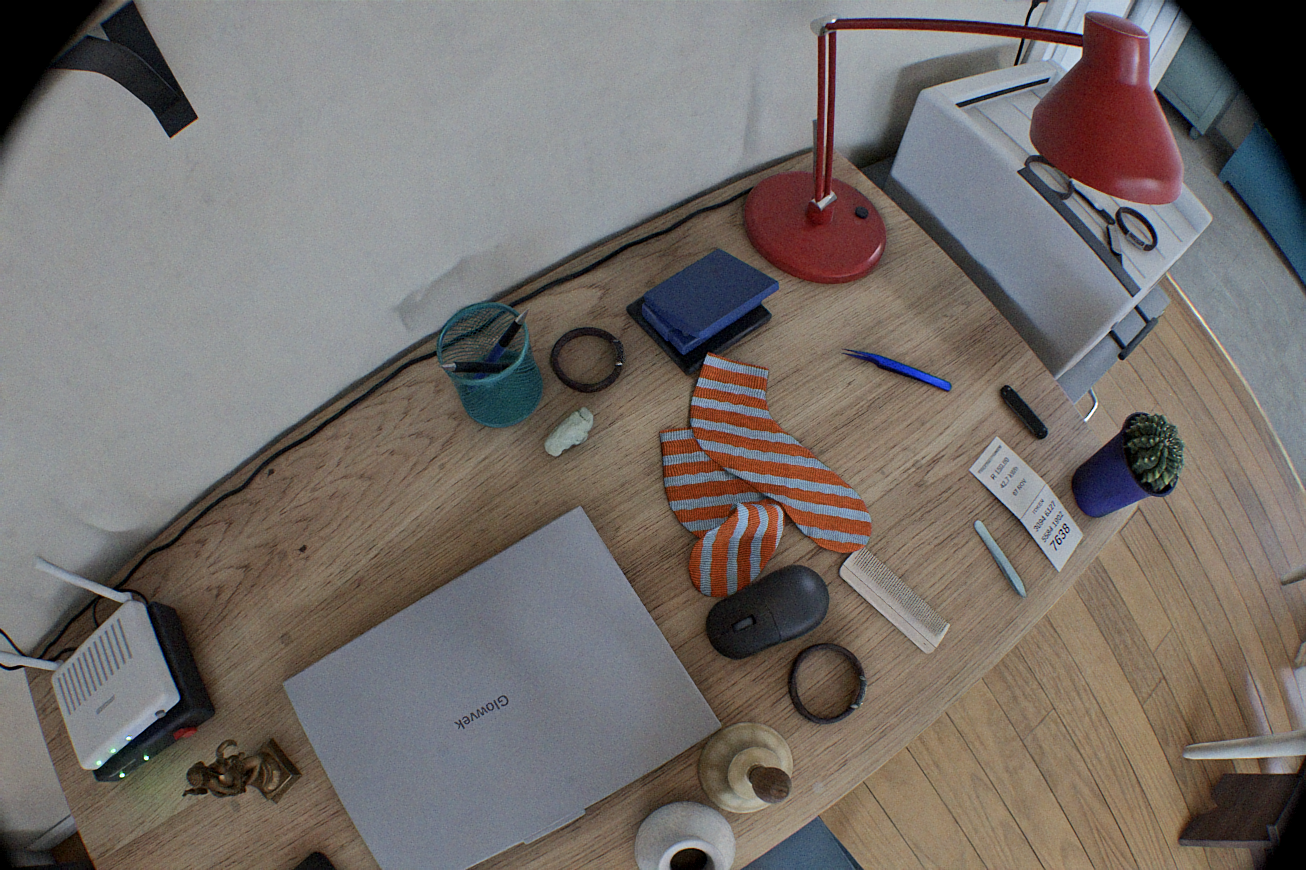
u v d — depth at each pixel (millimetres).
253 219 415
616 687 542
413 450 636
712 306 600
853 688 562
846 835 1180
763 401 645
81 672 478
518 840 501
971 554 597
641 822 529
